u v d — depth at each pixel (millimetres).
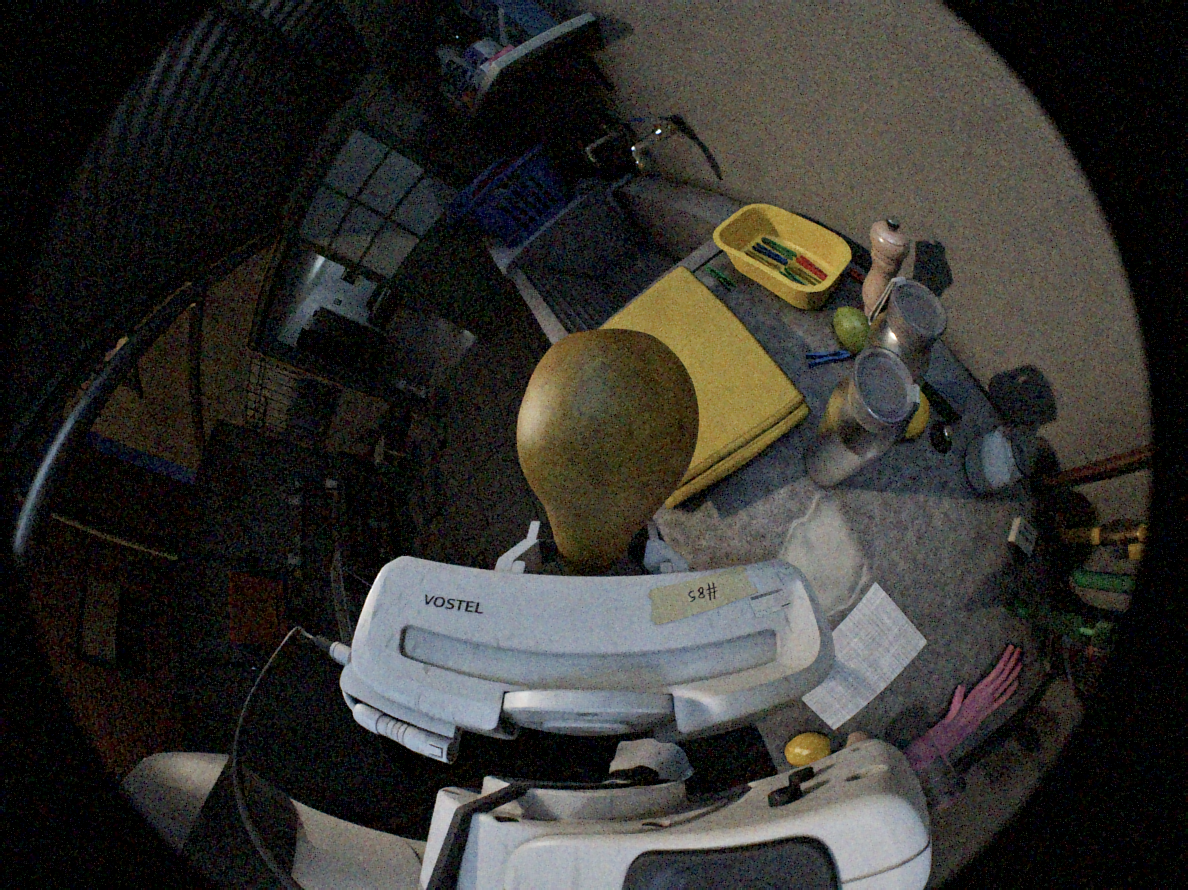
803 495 286
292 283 2602
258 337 1207
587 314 717
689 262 457
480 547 1860
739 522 329
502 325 2286
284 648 60
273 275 965
